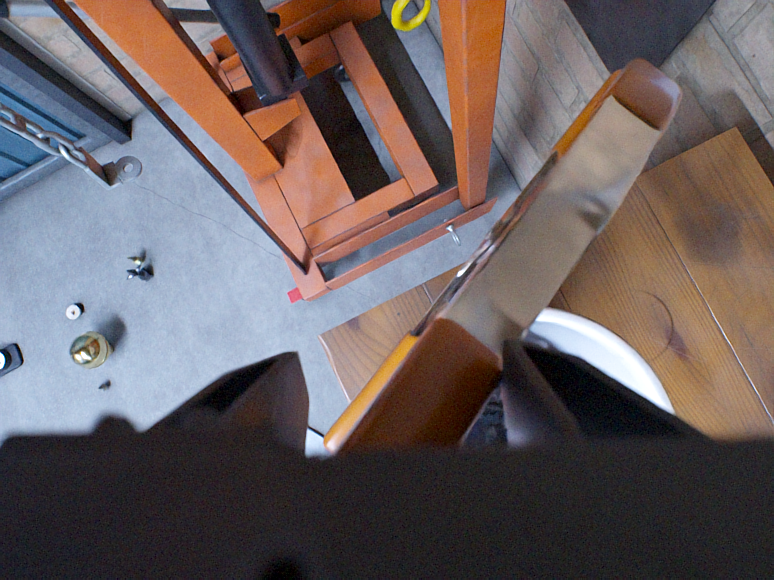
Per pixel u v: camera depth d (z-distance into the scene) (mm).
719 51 520
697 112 595
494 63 506
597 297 469
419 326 154
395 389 92
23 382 1403
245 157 1079
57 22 1059
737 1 471
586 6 624
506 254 107
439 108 1385
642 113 123
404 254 1243
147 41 663
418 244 1204
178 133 667
